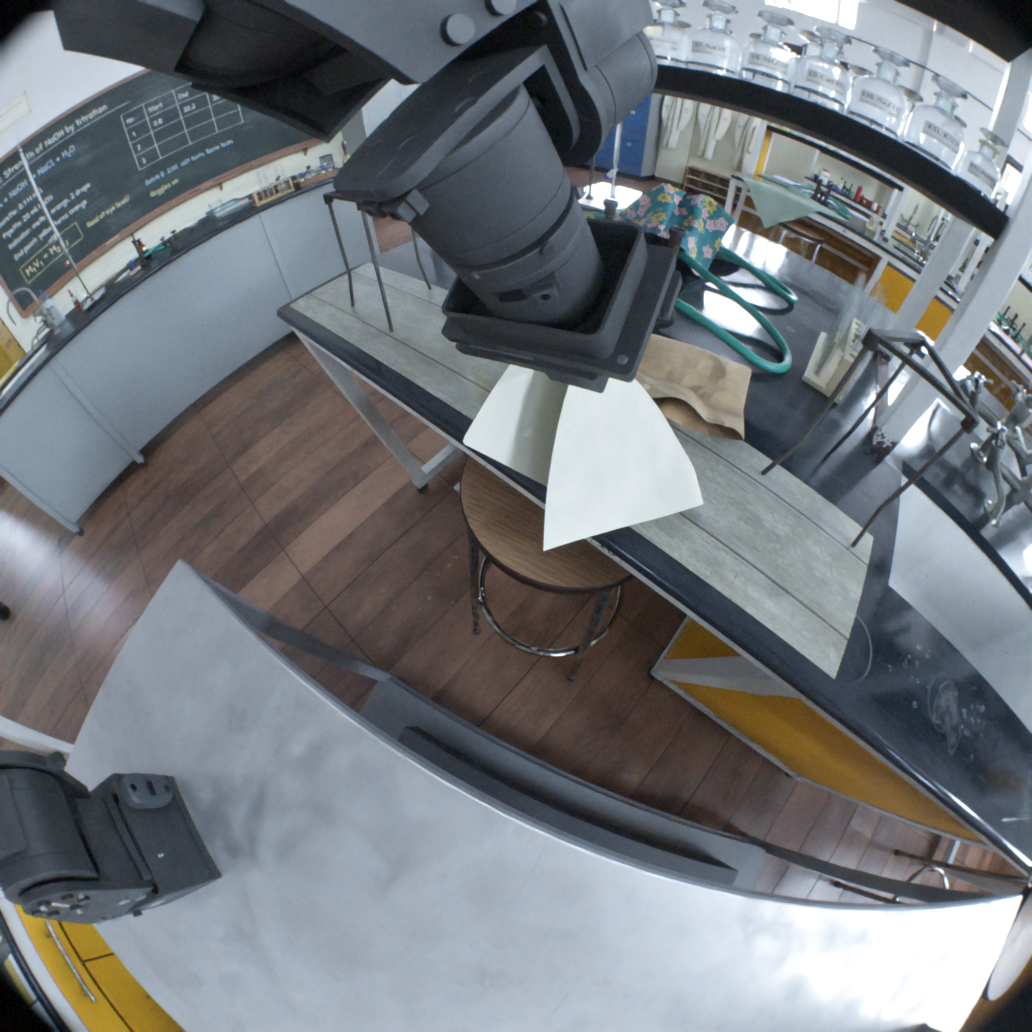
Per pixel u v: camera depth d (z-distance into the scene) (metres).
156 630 0.263
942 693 0.237
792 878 0.643
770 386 0.467
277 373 1.754
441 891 0.178
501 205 0.092
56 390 0.873
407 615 1.119
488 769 0.759
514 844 0.198
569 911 0.170
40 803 0.062
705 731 0.924
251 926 0.141
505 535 0.519
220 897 0.149
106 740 0.199
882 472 0.391
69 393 0.937
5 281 0.868
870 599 0.303
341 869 0.181
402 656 1.056
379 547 1.236
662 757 0.895
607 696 0.993
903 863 0.552
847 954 0.105
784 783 0.813
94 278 1.582
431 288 0.587
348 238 1.691
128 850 0.108
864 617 0.294
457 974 0.141
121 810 0.128
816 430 0.425
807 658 0.280
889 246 1.236
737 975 0.123
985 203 0.129
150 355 1.216
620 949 0.151
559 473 0.273
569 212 0.109
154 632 0.261
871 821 0.680
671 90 0.300
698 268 0.547
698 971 0.131
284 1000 0.105
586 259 0.130
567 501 0.290
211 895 0.148
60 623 0.994
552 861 0.191
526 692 1.004
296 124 0.071
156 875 0.111
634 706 0.977
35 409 0.808
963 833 0.195
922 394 0.322
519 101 0.068
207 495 1.356
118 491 1.384
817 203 1.419
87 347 0.925
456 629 1.099
